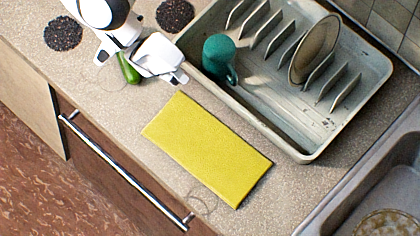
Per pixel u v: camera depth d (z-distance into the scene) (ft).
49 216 10.887
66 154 10.443
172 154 7.968
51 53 8.296
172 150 7.980
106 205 10.959
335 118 8.130
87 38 8.359
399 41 8.228
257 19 8.387
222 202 7.874
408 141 8.285
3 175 11.040
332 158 8.044
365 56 8.285
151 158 7.988
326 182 7.967
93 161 9.927
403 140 8.230
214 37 8.008
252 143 8.066
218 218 7.825
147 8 8.483
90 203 10.961
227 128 8.084
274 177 7.967
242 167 7.955
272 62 8.295
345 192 7.933
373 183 8.433
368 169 8.012
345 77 8.269
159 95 8.191
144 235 10.850
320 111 8.148
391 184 8.576
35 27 8.380
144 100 8.170
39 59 8.272
